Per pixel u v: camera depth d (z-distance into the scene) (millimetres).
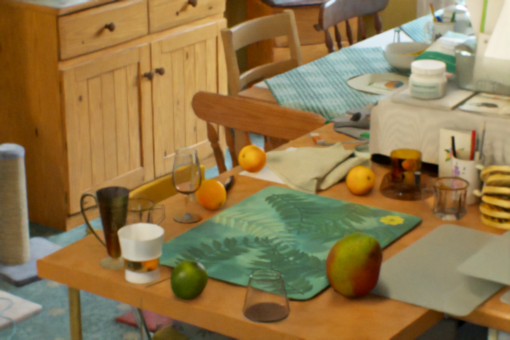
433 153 3330
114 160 5624
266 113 4019
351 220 3088
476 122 3256
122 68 5557
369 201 3216
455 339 3384
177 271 2693
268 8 6390
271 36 5004
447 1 6612
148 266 2781
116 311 4816
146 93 5693
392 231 3027
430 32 5050
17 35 5362
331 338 2561
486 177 3113
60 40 5241
